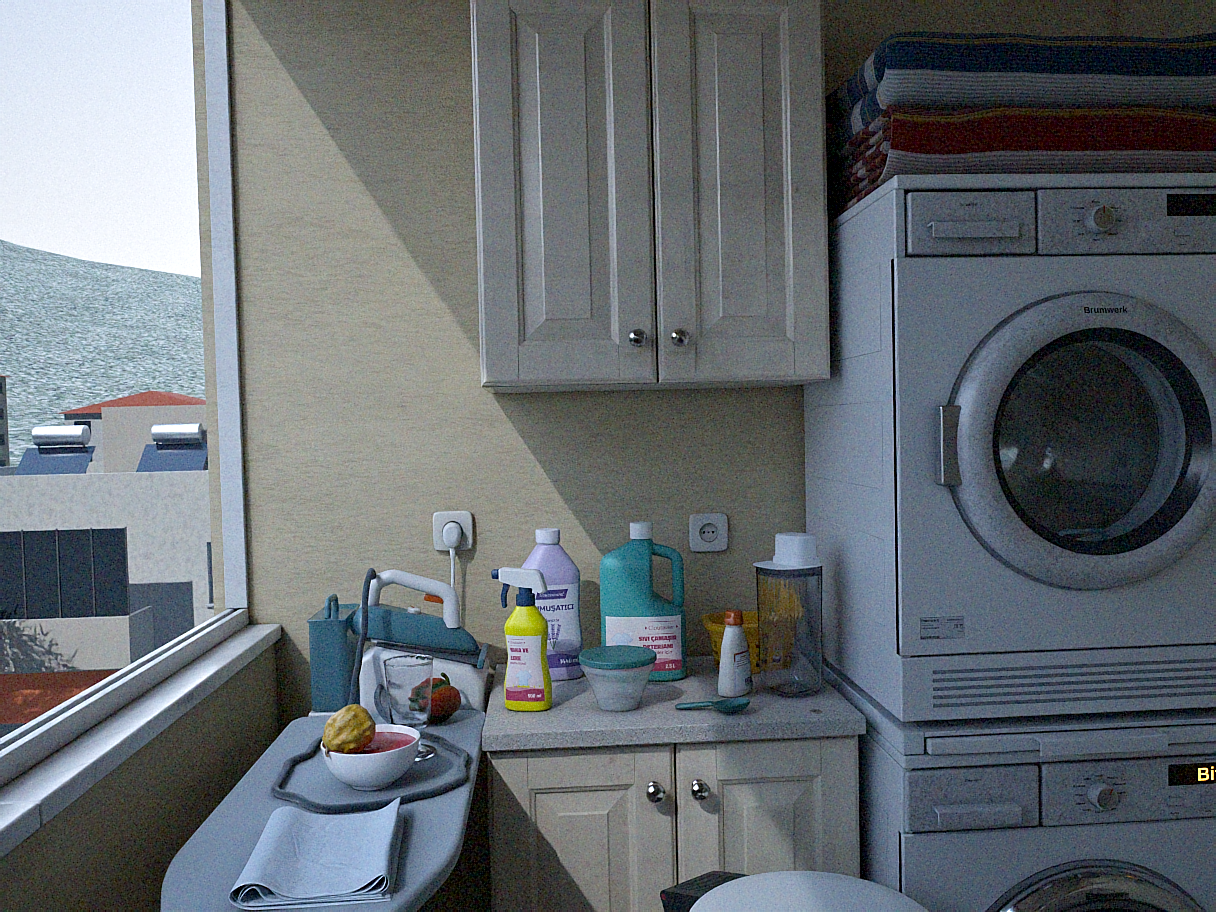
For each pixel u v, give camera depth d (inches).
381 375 79.32
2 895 39.47
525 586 66.90
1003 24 81.56
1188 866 61.04
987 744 59.28
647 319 67.76
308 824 49.08
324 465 79.29
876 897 54.36
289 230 78.46
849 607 69.45
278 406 78.89
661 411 80.87
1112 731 59.94
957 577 59.44
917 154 60.72
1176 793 60.66
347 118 78.44
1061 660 60.12
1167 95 61.93
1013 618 59.75
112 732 51.01
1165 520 58.93
